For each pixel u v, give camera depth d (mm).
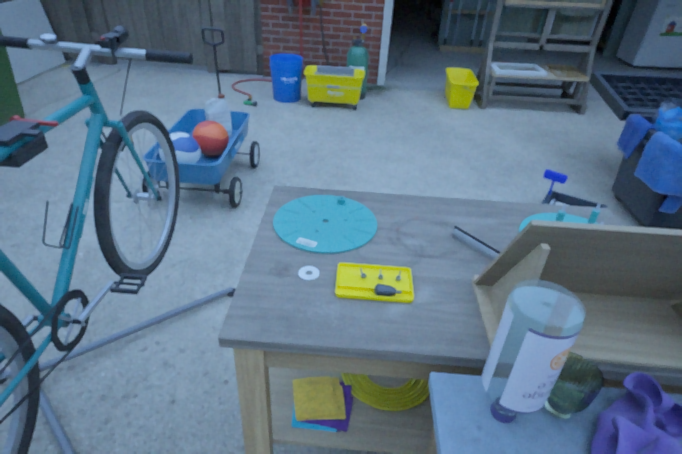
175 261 2223
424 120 4004
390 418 1242
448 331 918
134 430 1499
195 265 2205
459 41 6318
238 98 4239
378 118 3991
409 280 1036
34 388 1165
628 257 819
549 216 1298
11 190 2691
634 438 698
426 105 4339
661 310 986
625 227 728
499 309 919
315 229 1186
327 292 996
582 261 852
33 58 4401
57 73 4544
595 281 946
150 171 2440
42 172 2887
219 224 2506
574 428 778
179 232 2425
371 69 4745
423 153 3423
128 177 2892
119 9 4593
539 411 801
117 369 1691
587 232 739
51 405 1562
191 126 3051
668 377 863
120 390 1619
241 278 1021
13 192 2674
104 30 4693
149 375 1675
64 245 1328
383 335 900
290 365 950
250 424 1074
